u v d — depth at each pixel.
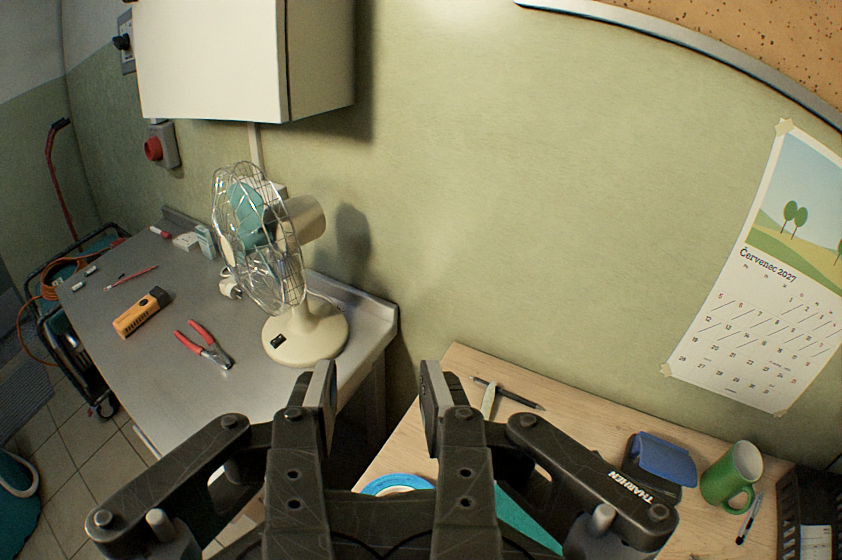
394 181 0.548
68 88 1.150
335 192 0.620
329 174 0.604
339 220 0.652
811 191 0.231
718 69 0.244
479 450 0.079
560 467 0.078
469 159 0.469
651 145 0.338
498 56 0.372
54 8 0.802
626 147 0.356
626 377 0.519
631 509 0.060
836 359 0.271
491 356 0.637
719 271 0.359
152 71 0.467
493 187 0.475
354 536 0.059
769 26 0.169
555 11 0.308
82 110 1.132
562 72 0.347
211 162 0.761
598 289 0.472
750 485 0.307
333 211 0.647
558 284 0.502
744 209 0.304
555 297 0.516
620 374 0.523
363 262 0.680
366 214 0.612
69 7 0.791
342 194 0.614
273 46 0.337
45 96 1.049
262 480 0.091
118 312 0.670
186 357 0.597
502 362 0.626
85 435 1.041
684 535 0.339
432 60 0.413
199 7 0.346
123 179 1.151
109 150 1.113
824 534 0.208
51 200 1.334
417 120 0.473
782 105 0.213
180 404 0.514
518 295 0.548
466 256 0.558
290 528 0.053
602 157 0.378
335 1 0.373
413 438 0.502
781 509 0.298
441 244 0.570
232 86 0.399
